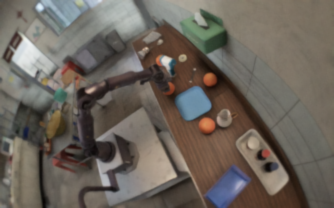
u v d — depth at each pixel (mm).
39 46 1932
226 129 626
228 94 703
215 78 707
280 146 444
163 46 1091
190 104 757
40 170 2168
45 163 2183
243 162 528
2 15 812
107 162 671
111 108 2069
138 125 942
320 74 158
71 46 2380
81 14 2013
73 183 1679
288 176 402
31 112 2834
